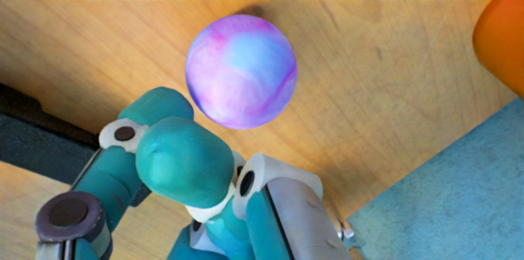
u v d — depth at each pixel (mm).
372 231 278
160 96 153
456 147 279
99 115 182
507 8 209
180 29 172
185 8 168
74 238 118
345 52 206
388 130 249
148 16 165
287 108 214
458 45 228
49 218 121
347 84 218
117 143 141
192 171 108
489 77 251
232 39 154
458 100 254
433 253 257
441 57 229
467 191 264
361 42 206
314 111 221
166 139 108
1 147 153
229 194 120
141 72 177
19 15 150
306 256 86
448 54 230
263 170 109
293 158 236
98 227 122
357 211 289
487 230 250
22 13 150
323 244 89
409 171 278
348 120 233
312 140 233
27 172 186
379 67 219
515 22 205
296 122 221
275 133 221
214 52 154
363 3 194
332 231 96
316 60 203
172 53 177
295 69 164
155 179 108
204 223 132
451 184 270
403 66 224
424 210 270
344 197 271
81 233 119
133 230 227
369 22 201
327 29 195
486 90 257
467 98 255
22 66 161
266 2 178
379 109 236
